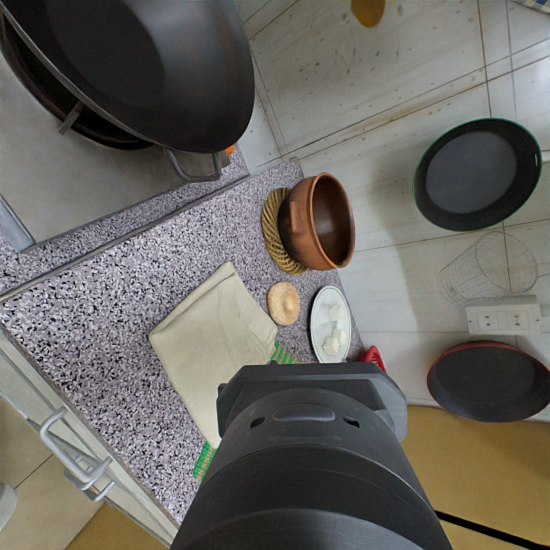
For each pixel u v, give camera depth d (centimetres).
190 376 39.5
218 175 38.4
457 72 49.5
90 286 33.2
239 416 13.3
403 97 54.7
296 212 50.2
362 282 79.4
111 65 38.1
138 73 41.0
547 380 65.8
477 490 68.5
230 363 45.9
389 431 12.4
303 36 57.4
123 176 42.7
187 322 39.0
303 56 59.1
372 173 64.1
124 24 40.0
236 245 51.6
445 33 47.9
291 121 66.7
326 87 59.9
